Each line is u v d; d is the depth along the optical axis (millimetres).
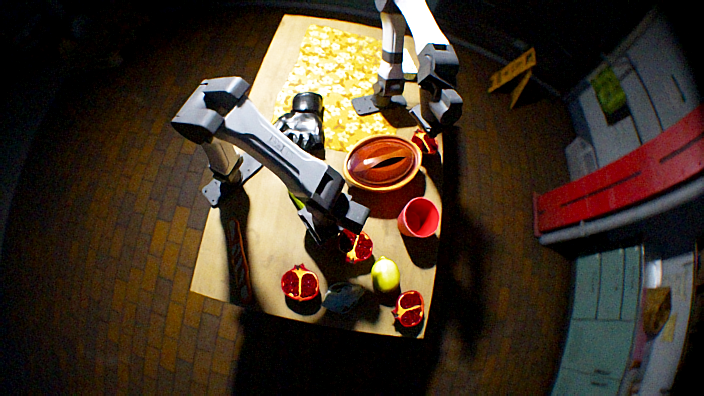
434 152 704
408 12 425
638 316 427
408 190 724
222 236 703
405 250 680
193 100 343
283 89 823
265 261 684
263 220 712
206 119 298
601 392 477
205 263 685
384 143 655
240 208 722
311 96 736
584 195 967
